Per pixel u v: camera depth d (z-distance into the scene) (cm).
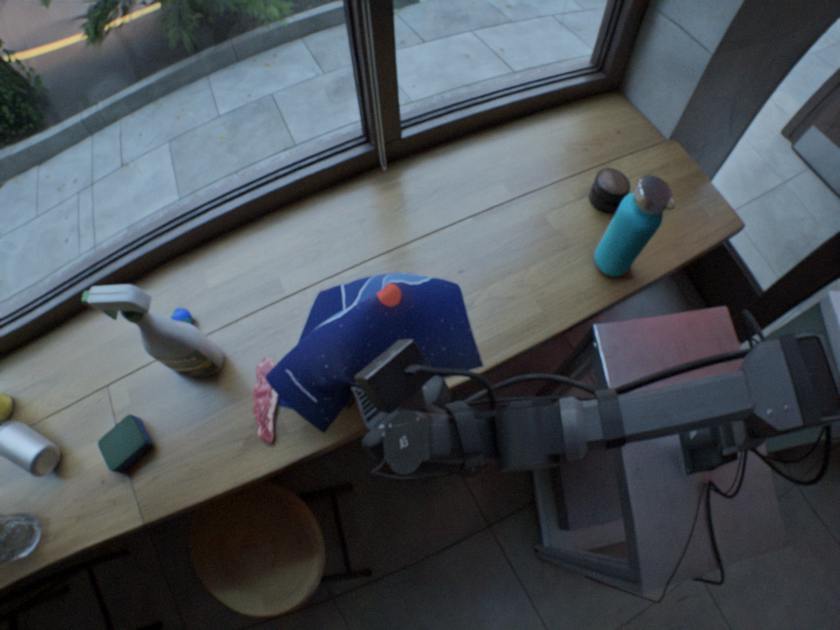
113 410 71.0
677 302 169.5
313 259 82.4
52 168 209.3
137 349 75.7
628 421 36.4
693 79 79.0
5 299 174.9
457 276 80.6
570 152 92.4
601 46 91.3
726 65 76.7
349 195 88.0
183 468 67.3
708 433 61.8
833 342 114.5
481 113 90.5
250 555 84.1
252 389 72.9
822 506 133.7
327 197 88.0
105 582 126.9
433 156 91.8
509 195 87.6
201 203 80.9
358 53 67.1
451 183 88.9
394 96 76.8
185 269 82.2
